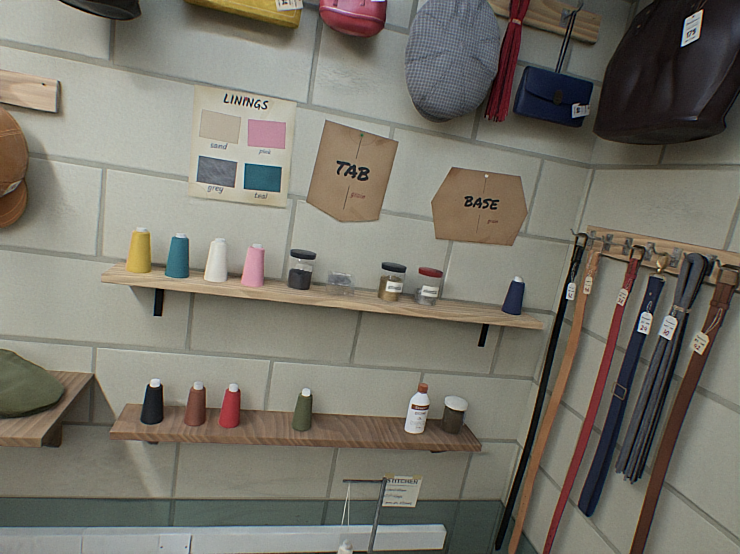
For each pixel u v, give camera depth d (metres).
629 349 1.049
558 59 1.193
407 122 1.198
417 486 1.470
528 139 1.280
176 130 1.089
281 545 1.378
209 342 1.222
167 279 1.049
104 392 1.195
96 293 1.136
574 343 1.238
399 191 1.235
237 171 1.134
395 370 1.362
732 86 0.827
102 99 1.041
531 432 1.369
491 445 1.499
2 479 1.192
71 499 1.245
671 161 1.064
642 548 0.959
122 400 1.210
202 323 1.207
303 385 1.309
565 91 1.187
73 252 1.102
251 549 1.359
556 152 1.306
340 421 1.311
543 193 1.326
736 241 0.897
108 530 1.269
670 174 1.063
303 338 1.276
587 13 1.211
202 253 1.167
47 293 1.112
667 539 0.961
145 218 1.119
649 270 1.088
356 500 1.440
